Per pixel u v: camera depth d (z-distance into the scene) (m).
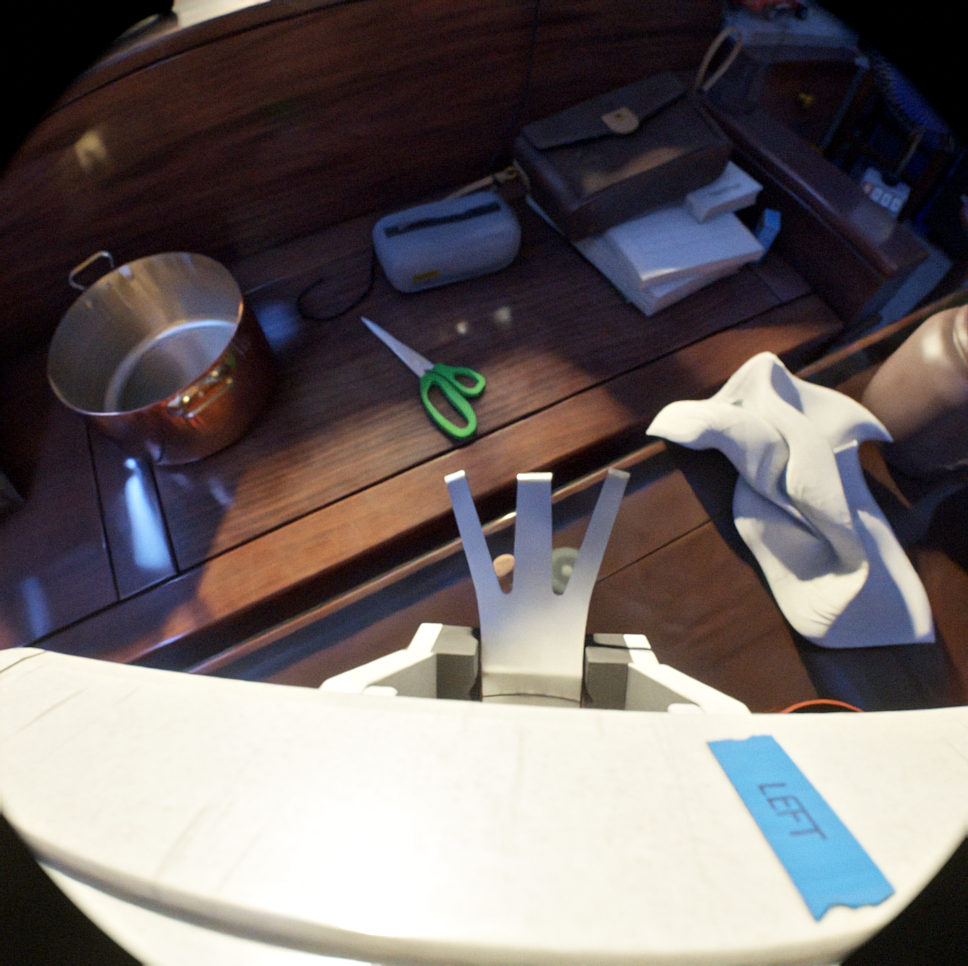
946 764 0.053
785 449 0.397
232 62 0.523
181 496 0.592
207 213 0.667
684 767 0.057
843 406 0.428
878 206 0.675
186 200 0.636
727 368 0.685
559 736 0.063
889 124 1.321
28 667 0.071
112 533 0.570
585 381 0.671
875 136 1.472
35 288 0.613
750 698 0.364
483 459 0.620
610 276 0.733
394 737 0.063
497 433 0.636
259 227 0.725
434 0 0.565
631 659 0.104
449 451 0.631
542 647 0.112
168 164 0.585
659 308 0.711
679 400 0.662
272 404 0.647
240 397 0.579
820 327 0.724
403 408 0.648
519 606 0.115
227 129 0.587
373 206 0.791
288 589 0.553
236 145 0.610
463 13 0.595
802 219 0.721
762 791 0.052
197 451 0.586
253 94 0.567
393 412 0.645
